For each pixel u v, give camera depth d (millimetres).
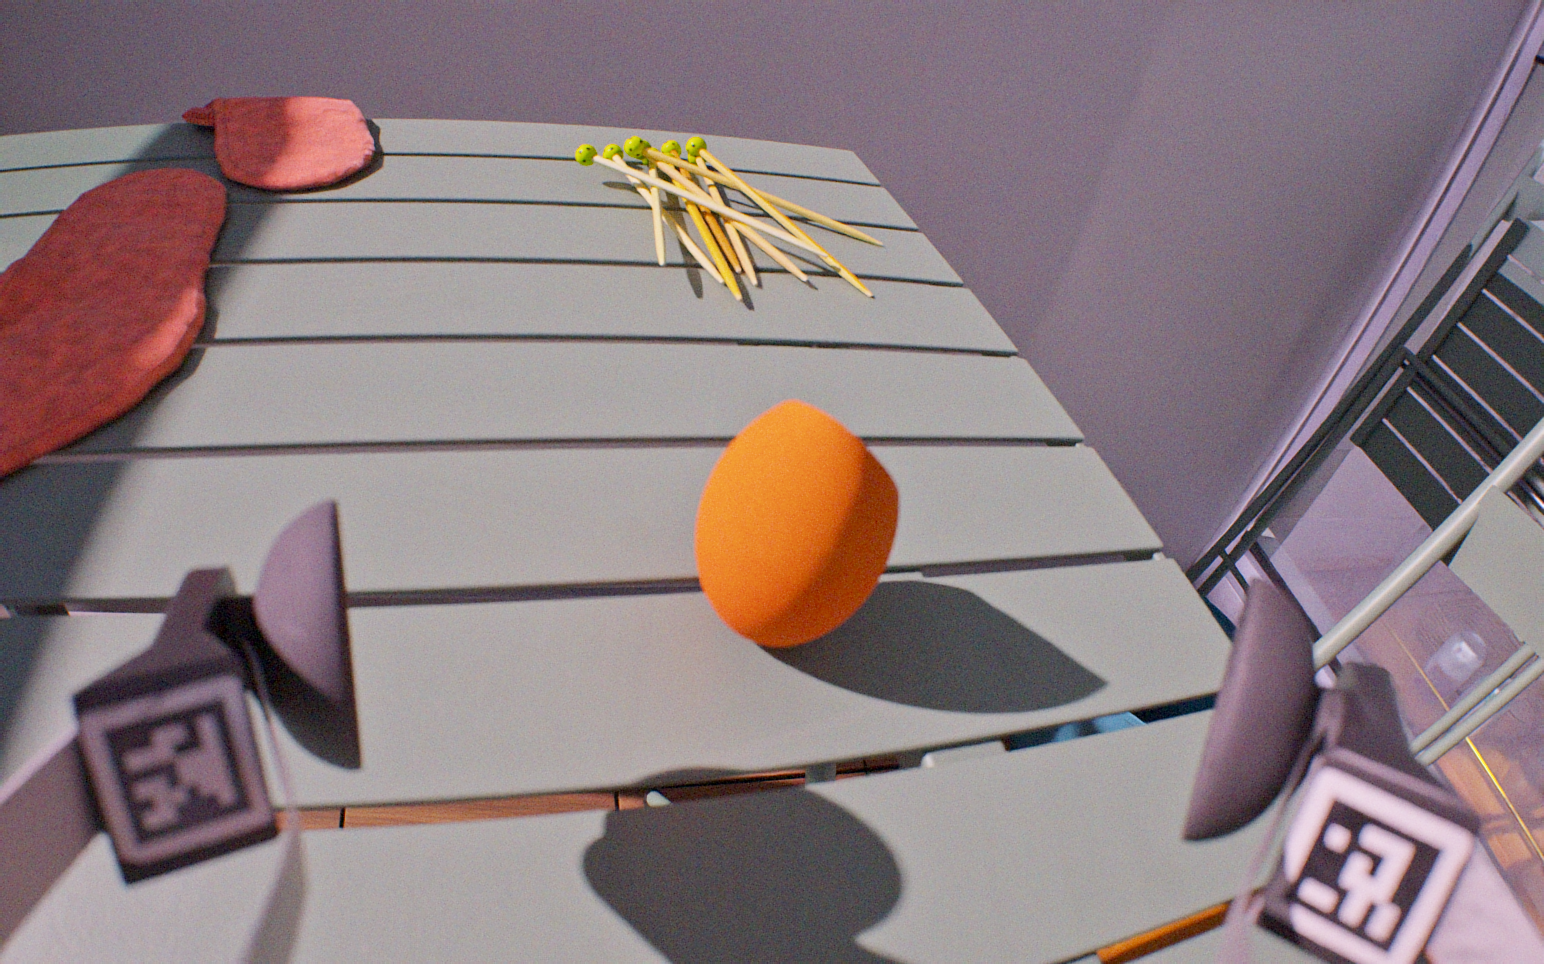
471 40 566
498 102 605
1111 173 755
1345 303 934
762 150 447
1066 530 253
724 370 278
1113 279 846
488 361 256
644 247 332
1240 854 177
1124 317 885
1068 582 236
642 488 229
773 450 159
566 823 155
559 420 242
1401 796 73
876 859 163
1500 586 415
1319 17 661
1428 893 69
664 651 191
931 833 169
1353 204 827
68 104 503
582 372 262
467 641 181
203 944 119
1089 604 231
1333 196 815
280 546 103
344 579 131
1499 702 684
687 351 282
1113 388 958
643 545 213
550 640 186
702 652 193
